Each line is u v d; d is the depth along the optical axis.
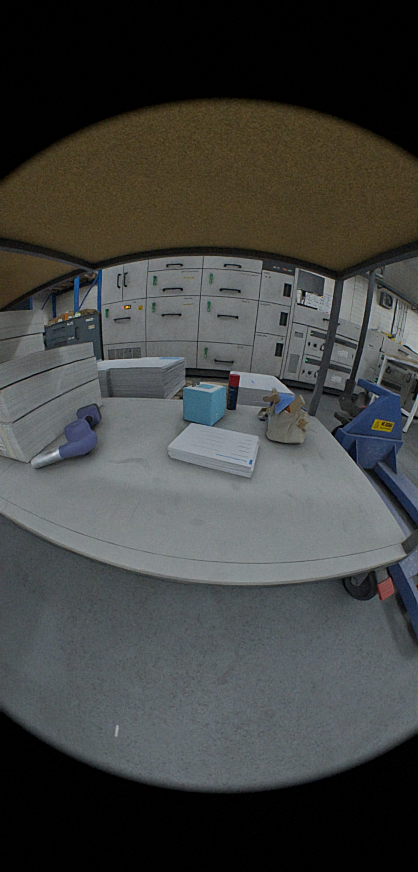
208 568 0.235
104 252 0.373
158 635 0.247
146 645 0.222
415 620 0.178
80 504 0.291
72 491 0.312
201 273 1.429
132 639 0.226
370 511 0.333
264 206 0.204
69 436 0.356
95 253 0.359
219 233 0.350
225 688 0.163
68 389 0.496
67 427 0.361
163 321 1.719
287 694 0.143
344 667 0.168
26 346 0.456
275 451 0.517
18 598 0.187
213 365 1.996
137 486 0.357
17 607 0.167
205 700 0.138
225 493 0.368
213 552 0.258
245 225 0.297
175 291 1.536
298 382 2.104
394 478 0.635
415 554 0.318
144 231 0.304
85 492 0.318
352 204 0.116
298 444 0.564
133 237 0.325
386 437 0.677
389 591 0.223
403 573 0.283
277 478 0.419
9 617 0.133
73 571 0.315
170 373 0.961
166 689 0.149
